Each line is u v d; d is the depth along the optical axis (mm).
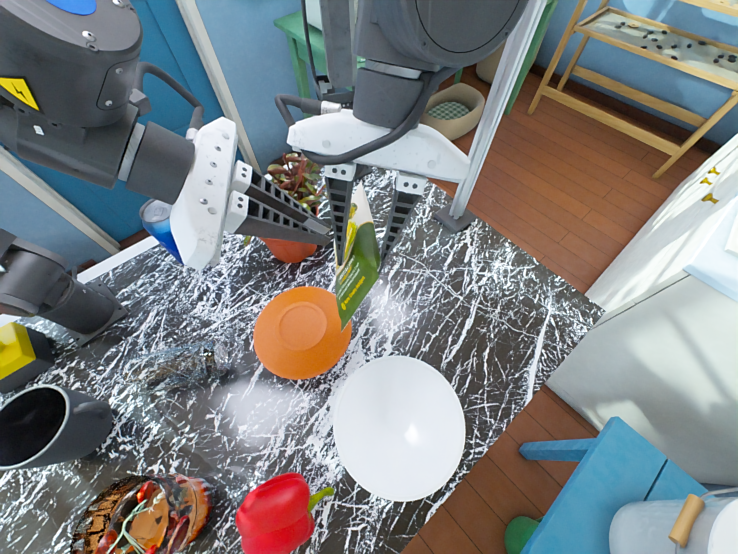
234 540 373
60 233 1367
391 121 209
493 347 489
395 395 370
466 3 128
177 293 539
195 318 516
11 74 139
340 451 335
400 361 384
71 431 366
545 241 1644
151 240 600
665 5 1774
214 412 444
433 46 135
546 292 537
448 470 327
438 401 363
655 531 540
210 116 1544
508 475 1125
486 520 1061
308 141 227
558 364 476
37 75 139
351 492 396
